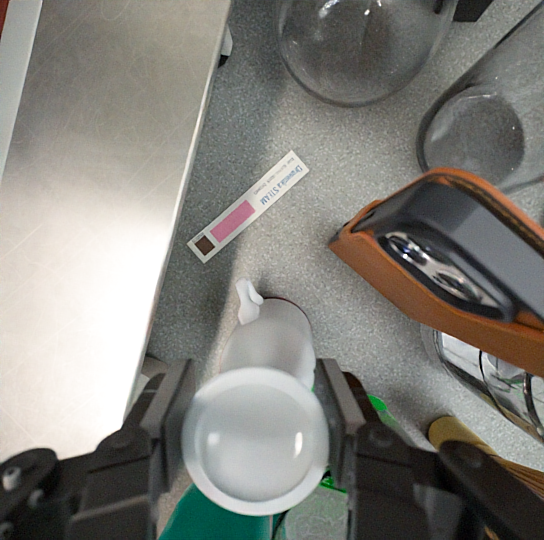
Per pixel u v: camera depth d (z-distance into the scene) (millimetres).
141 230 154
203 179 227
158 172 152
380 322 224
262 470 99
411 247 98
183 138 152
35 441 159
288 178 222
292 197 225
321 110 222
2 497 60
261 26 222
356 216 150
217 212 227
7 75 154
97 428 157
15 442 159
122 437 74
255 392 98
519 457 222
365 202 222
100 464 68
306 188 224
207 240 226
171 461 88
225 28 152
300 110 223
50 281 156
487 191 73
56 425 158
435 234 77
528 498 62
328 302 225
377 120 221
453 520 70
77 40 153
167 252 155
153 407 88
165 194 153
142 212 153
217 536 168
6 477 62
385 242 115
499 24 216
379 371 225
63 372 157
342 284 225
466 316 108
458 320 120
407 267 116
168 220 153
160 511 235
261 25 222
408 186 99
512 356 106
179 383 99
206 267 228
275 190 224
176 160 152
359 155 222
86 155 154
